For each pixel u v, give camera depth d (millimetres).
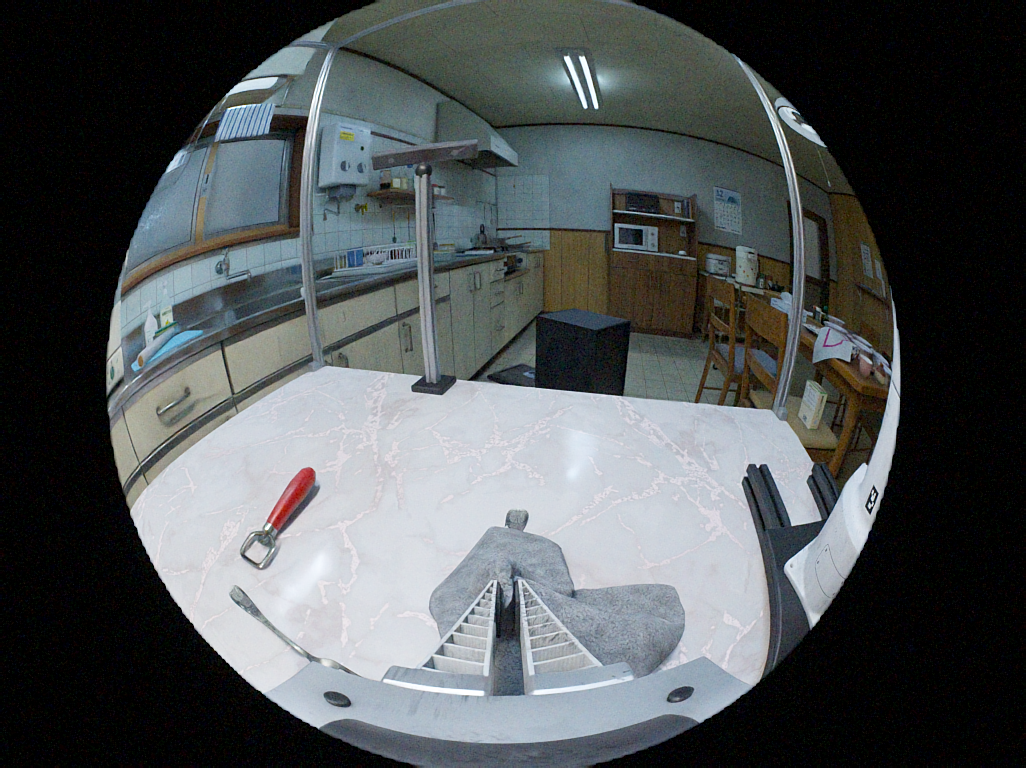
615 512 325
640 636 146
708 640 164
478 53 1568
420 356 1672
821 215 2438
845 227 1984
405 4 630
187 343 555
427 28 1072
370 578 248
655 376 2526
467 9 860
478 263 2218
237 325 692
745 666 113
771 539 207
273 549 247
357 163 1513
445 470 399
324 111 1250
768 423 454
